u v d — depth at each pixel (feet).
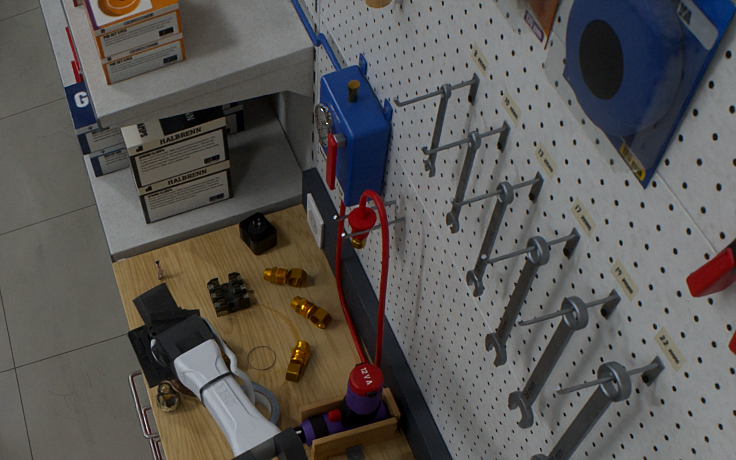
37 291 9.607
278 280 5.417
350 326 5.191
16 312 9.541
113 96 4.825
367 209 4.052
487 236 2.890
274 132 6.055
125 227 5.971
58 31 7.056
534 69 2.498
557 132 2.475
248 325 5.395
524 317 3.057
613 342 2.509
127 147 5.247
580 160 2.399
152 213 5.847
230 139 6.117
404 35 3.384
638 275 2.284
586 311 2.410
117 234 5.959
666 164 2.036
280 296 5.438
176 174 5.542
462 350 3.783
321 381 5.109
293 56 4.695
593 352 2.643
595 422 2.535
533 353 3.071
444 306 3.845
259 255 5.614
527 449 3.384
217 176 5.649
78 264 9.649
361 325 5.079
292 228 5.652
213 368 3.593
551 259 2.733
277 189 5.823
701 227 1.979
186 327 3.737
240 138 6.100
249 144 6.057
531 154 2.662
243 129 6.110
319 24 4.467
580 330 2.683
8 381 9.150
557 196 2.581
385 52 3.644
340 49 4.252
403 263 4.249
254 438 3.373
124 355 8.970
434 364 4.233
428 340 4.215
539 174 2.641
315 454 4.798
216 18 4.921
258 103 6.211
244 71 4.715
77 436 8.662
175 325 3.785
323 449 4.757
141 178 5.506
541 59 2.445
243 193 5.873
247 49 4.755
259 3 4.897
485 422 3.763
